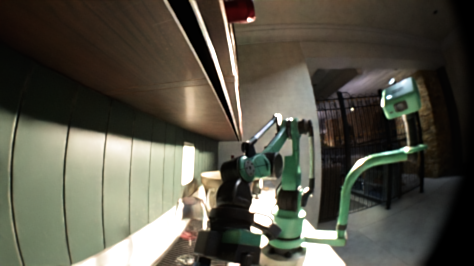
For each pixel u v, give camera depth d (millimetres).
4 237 64
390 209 805
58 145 195
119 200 308
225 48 153
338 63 1822
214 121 541
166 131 577
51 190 165
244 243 106
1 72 109
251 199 170
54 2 82
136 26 124
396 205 776
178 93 286
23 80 144
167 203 526
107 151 301
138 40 143
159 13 111
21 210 107
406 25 875
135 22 119
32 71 157
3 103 114
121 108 358
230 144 1899
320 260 203
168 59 177
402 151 134
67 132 219
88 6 95
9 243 66
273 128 1778
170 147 598
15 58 128
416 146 101
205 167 1122
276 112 1820
